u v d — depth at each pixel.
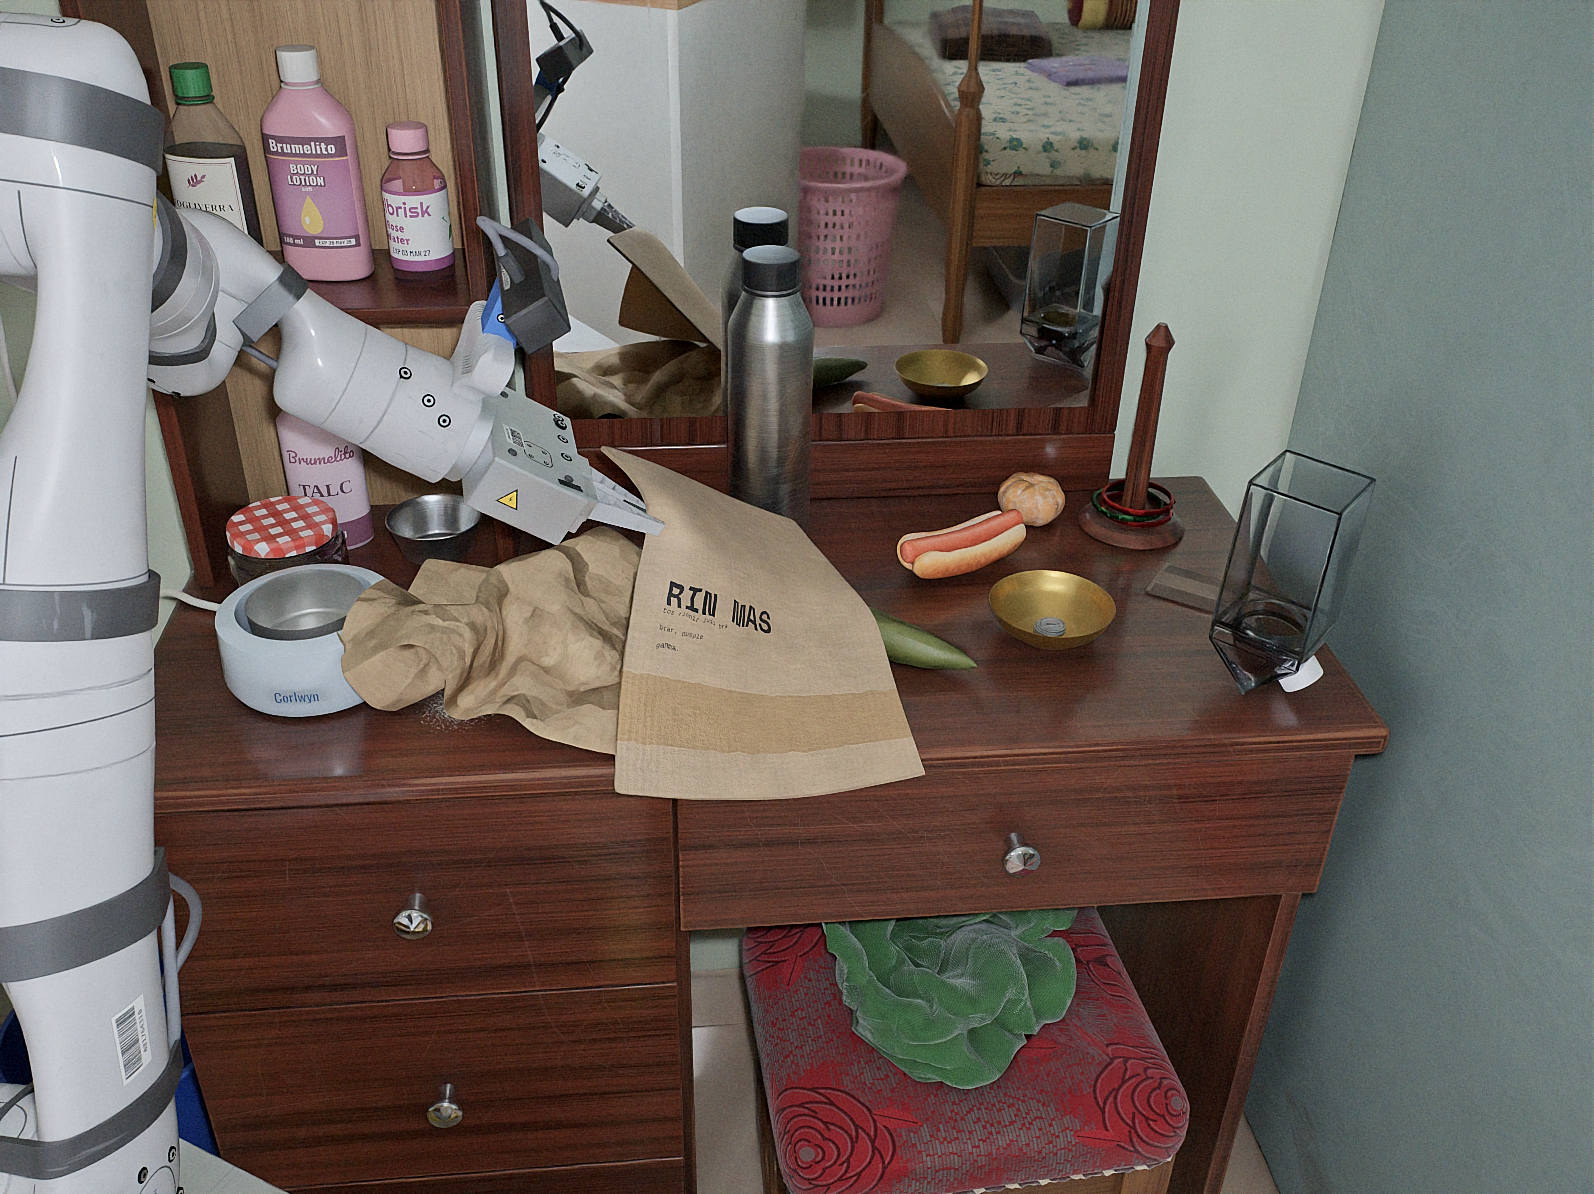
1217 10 1.195
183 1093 1.392
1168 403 1.383
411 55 1.123
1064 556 1.267
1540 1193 1.033
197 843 1.021
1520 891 1.042
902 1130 1.135
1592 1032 0.968
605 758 1.014
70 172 0.493
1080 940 1.312
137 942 0.571
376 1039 1.142
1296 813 1.116
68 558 0.520
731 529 1.072
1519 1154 1.057
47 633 0.517
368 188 1.173
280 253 1.185
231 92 1.124
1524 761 1.031
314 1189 1.229
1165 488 1.314
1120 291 1.268
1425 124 1.129
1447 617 1.124
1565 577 0.977
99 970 0.552
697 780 0.985
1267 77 1.228
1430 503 1.142
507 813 1.035
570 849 1.059
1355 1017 1.302
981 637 1.155
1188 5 1.190
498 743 1.026
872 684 1.069
